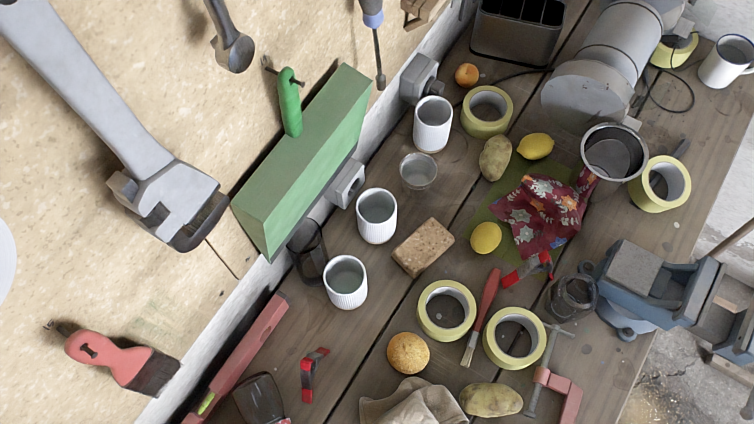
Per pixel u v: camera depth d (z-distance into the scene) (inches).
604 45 40.77
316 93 29.47
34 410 21.81
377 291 41.97
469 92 46.53
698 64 49.63
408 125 47.57
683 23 45.29
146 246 22.84
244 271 33.15
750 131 56.73
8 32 11.76
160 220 19.05
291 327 40.99
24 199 16.16
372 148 46.28
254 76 23.46
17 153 15.17
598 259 42.71
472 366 39.74
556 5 46.62
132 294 23.74
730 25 48.94
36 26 12.14
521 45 47.65
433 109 45.17
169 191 18.65
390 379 39.46
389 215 43.30
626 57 40.39
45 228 17.46
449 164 46.07
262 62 23.45
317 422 38.42
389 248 43.28
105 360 21.72
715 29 50.00
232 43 18.10
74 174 17.37
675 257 42.70
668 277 38.21
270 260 33.14
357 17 29.16
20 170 15.53
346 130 30.56
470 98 46.29
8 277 13.50
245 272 33.36
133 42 16.76
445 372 39.60
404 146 46.78
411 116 47.91
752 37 48.72
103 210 19.41
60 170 16.80
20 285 17.76
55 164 16.51
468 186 45.27
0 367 18.87
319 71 28.48
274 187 26.72
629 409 71.35
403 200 44.85
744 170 61.26
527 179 42.69
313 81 28.46
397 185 45.38
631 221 43.89
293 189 27.49
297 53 25.62
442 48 49.35
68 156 16.79
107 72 16.47
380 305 41.55
